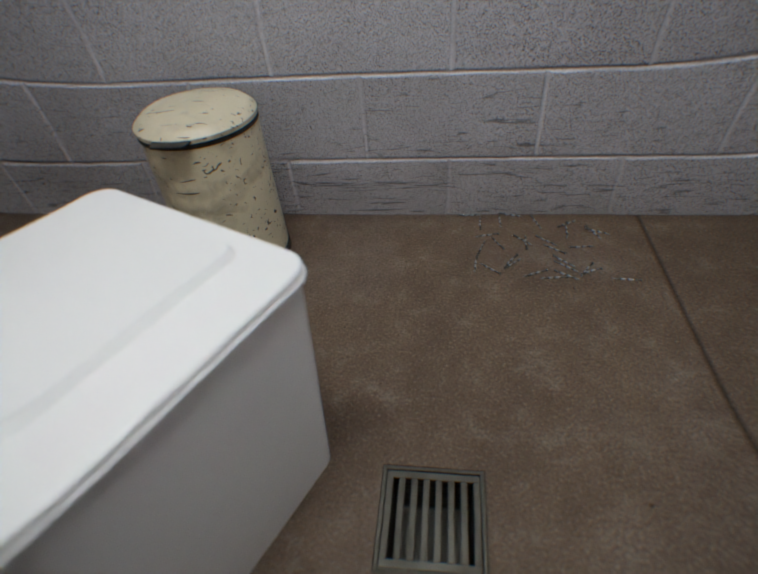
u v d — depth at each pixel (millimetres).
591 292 1028
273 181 1091
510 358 912
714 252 1097
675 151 1102
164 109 931
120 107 1171
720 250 1101
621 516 688
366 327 996
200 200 975
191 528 506
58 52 1100
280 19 999
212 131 896
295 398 606
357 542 687
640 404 821
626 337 931
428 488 740
